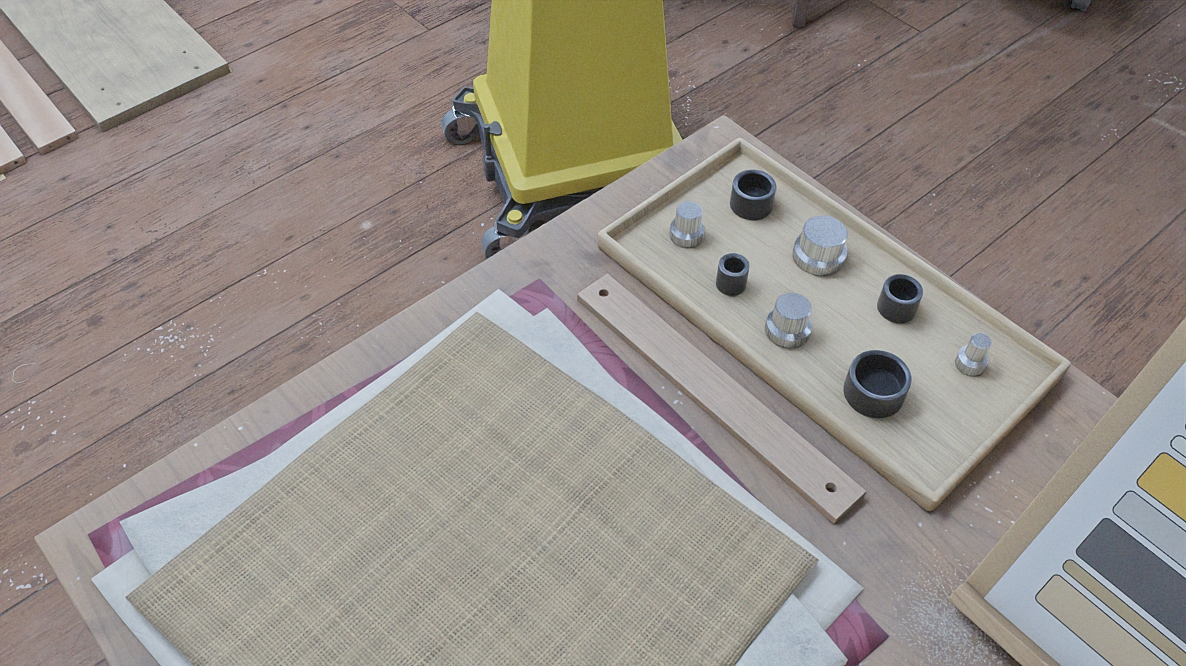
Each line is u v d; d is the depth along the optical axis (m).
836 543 0.705
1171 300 1.830
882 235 0.852
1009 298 1.829
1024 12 2.333
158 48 2.185
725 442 0.753
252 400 1.684
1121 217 1.952
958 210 1.957
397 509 0.705
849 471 0.739
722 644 0.651
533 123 1.707
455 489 0.715
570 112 1.714
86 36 2.208
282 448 0.732
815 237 0.825
